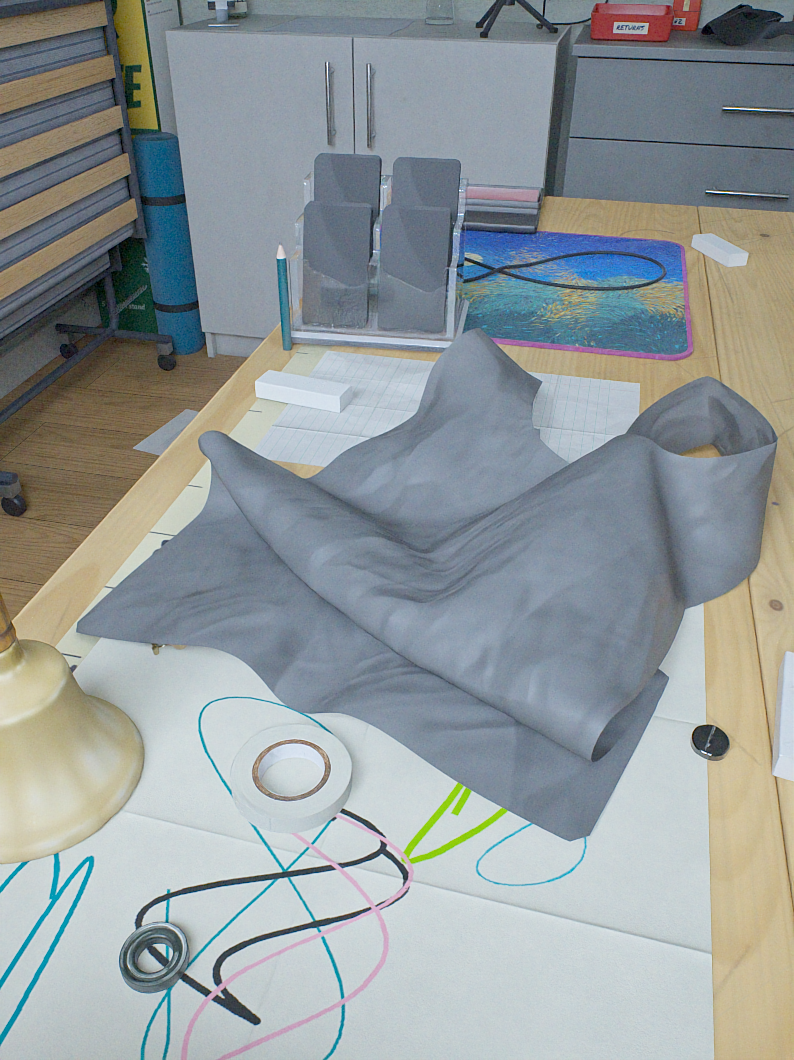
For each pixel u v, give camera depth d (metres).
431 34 1.965
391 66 1.945
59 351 2.492
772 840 0.334
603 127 1.925
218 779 0.355
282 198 2.166
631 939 0.301
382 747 0.369
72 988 0.286
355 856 0.326
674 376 0.663
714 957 0.297
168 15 2.271
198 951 0.297
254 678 0.401
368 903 0.311
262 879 0.319
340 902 0.311
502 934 0.302
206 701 0.389
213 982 0.288
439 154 2.024
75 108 1.887
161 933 0.296
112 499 1.893
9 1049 0.271
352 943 0.299
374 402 0.624
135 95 2.248
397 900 0.312
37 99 1.735
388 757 0.364
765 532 0.498
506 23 2.154
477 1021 0.278
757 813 0.344
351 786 0.352
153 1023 0.278
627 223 0.980
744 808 0.346
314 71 1.987
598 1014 0.280
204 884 0.317
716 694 0.396
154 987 0.282
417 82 1.951
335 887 0.316
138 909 0.309
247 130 2.095
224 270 2.309
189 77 2.058
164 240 2.302
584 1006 0.282
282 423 0.598
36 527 1.807
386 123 2.013
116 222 2.075
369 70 1.920
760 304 0.782
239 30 2.009
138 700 0.390
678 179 1.948
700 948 0.298
